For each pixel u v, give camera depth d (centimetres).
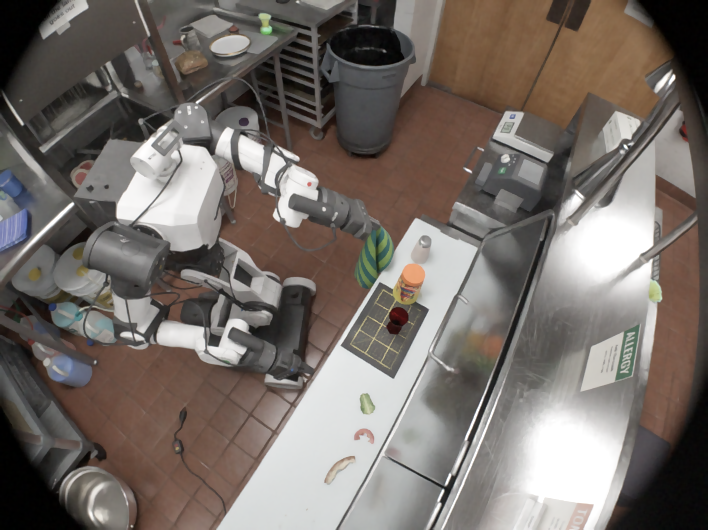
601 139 101.5
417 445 72.5
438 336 89.1
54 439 123.0
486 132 285.7
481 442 57.8
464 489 53.9
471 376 73.9
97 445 152.5
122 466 153.3
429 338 96.9
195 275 107.8
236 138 90.9
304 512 74.3
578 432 58.3
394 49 220.9
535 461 56.0
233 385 177.3
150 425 164.7
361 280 109.6
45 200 128.8
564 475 54.5
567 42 224.2
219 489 151.4
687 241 233.0
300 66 234.2
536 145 117.8
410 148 272.5
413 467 68.5
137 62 182.5
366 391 89.2
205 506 147.0
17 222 121.4
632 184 91.7
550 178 117.2
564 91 252.4
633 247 80.1
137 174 76.9
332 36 205.9
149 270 67.3
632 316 70.4
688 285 212.7
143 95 165.0
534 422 59.5
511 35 243.5
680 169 234.4
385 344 95.6
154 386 175.0
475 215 109.8
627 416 59.3
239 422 167.9
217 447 161.2
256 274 132.4
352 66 189.5
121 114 177.7
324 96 248.4
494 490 53.7
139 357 182.7
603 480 53.5
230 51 184.0
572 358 65.7
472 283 101.2
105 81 158.9
